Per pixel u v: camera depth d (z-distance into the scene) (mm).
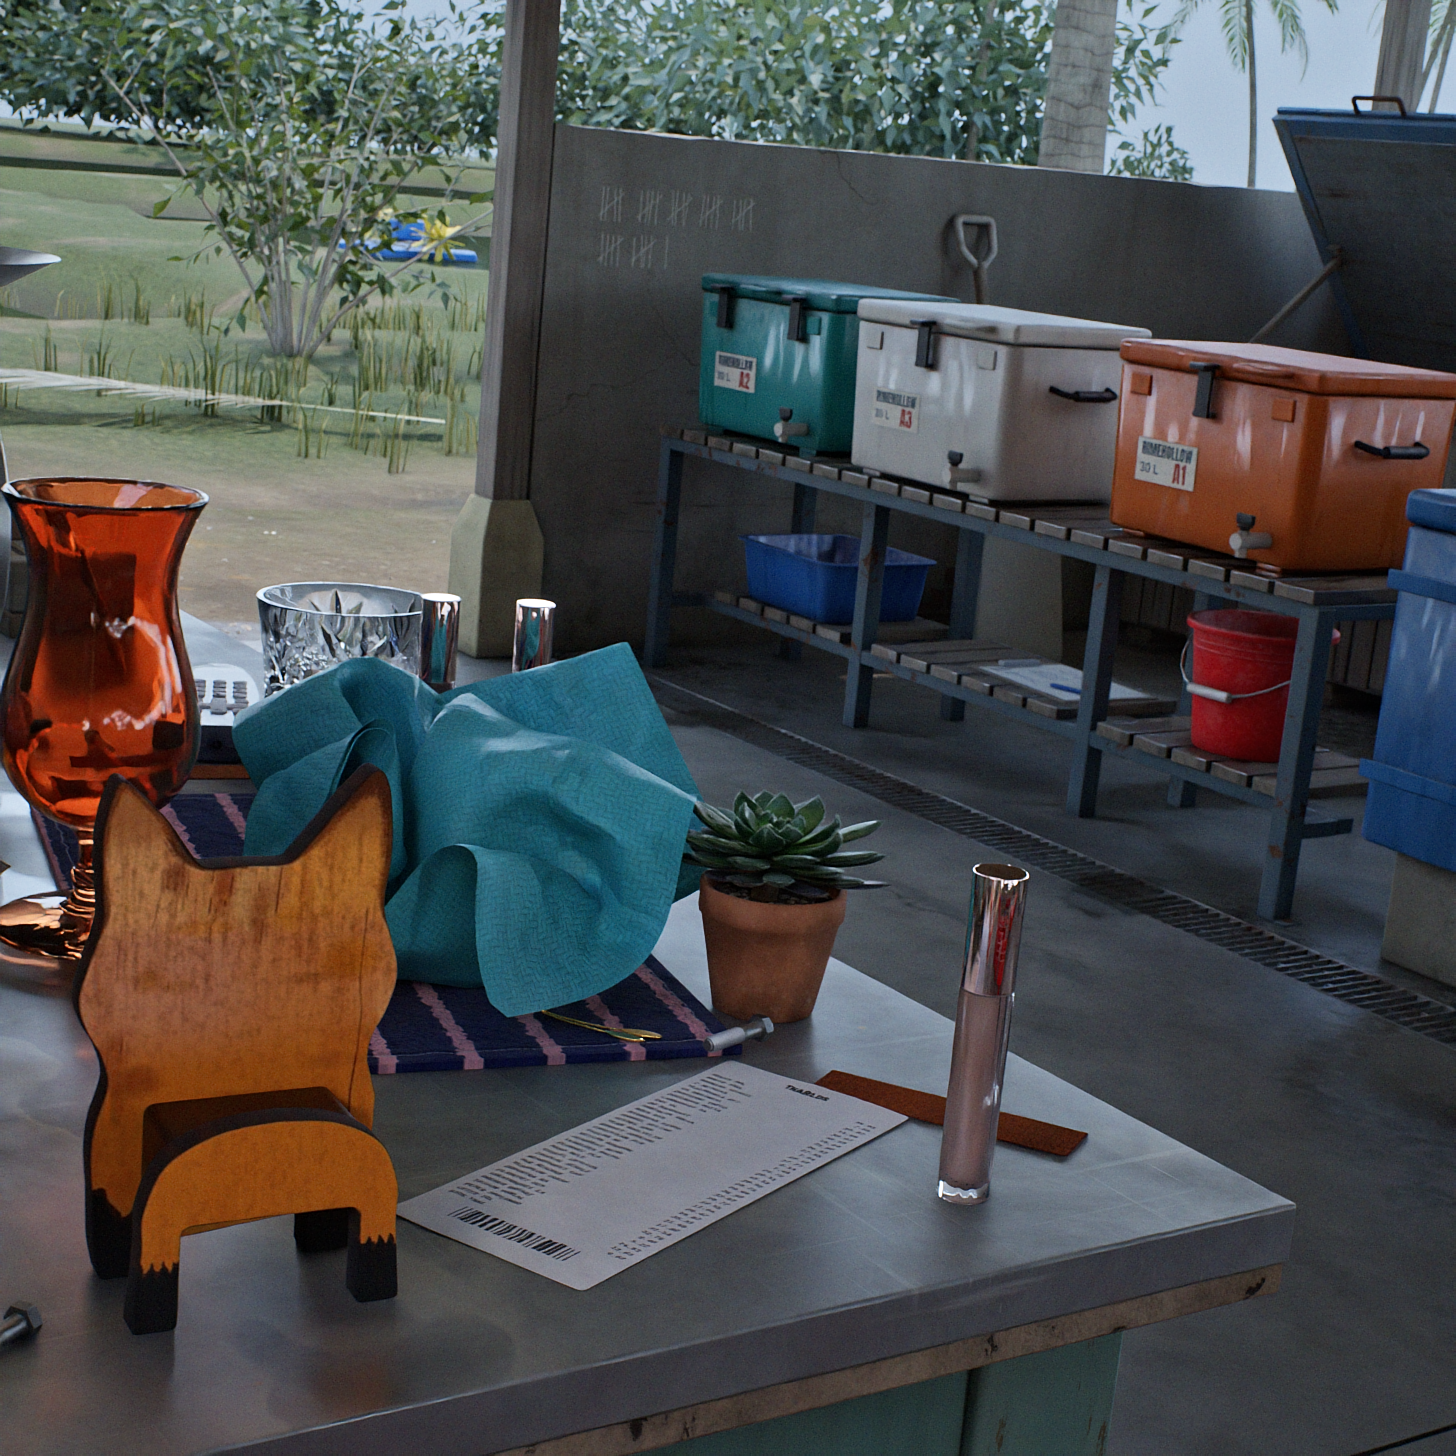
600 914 961
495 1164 810
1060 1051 3348
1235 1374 2468
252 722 1036
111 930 682
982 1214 805
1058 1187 832
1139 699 4749
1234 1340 2541
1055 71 11860
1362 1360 2522
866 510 5096
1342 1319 2611
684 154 5554
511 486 5523
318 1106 708
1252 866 4369
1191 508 4201
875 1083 911
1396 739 3755
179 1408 641
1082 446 4637
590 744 990
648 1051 916
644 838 947
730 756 4843
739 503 5868
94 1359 663
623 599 5757
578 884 951
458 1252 745
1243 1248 826
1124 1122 896
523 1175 803
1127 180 6277
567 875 948
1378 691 5703
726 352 5352
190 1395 648
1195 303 6504
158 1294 677
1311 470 3972
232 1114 697
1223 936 3942
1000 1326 771
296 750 1027
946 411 4666
